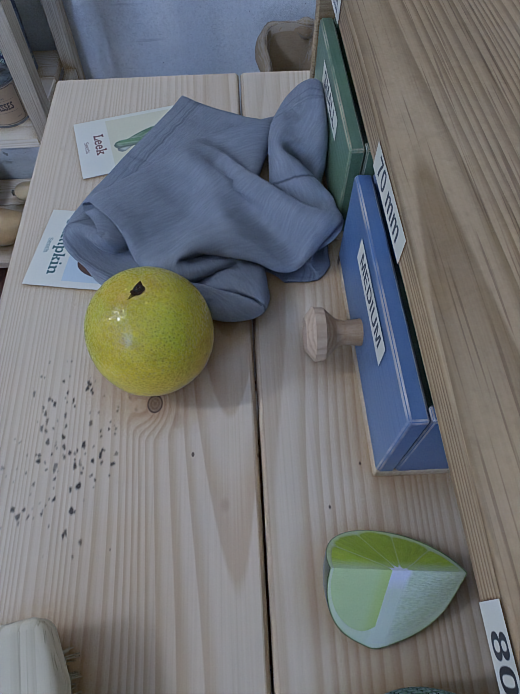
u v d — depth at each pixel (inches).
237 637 9.99
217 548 10.84
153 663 9.78
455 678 9.58
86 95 19.10
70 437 12.16
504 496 5.66
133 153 17.01
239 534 10.98
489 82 9.61
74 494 11.47
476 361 6.54
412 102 9.31
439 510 11.18
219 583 10.49
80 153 17.26
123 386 11.07
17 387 12.86
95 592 10.43
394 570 9.25
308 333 11.70
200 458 11.86
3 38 34.12
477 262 7.37
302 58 48.03
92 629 10.09
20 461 11.88
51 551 10.85
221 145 16.68
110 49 48.17
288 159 14.58
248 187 14.80
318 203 14.51
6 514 11.26
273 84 19.27
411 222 7.79
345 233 13.38
